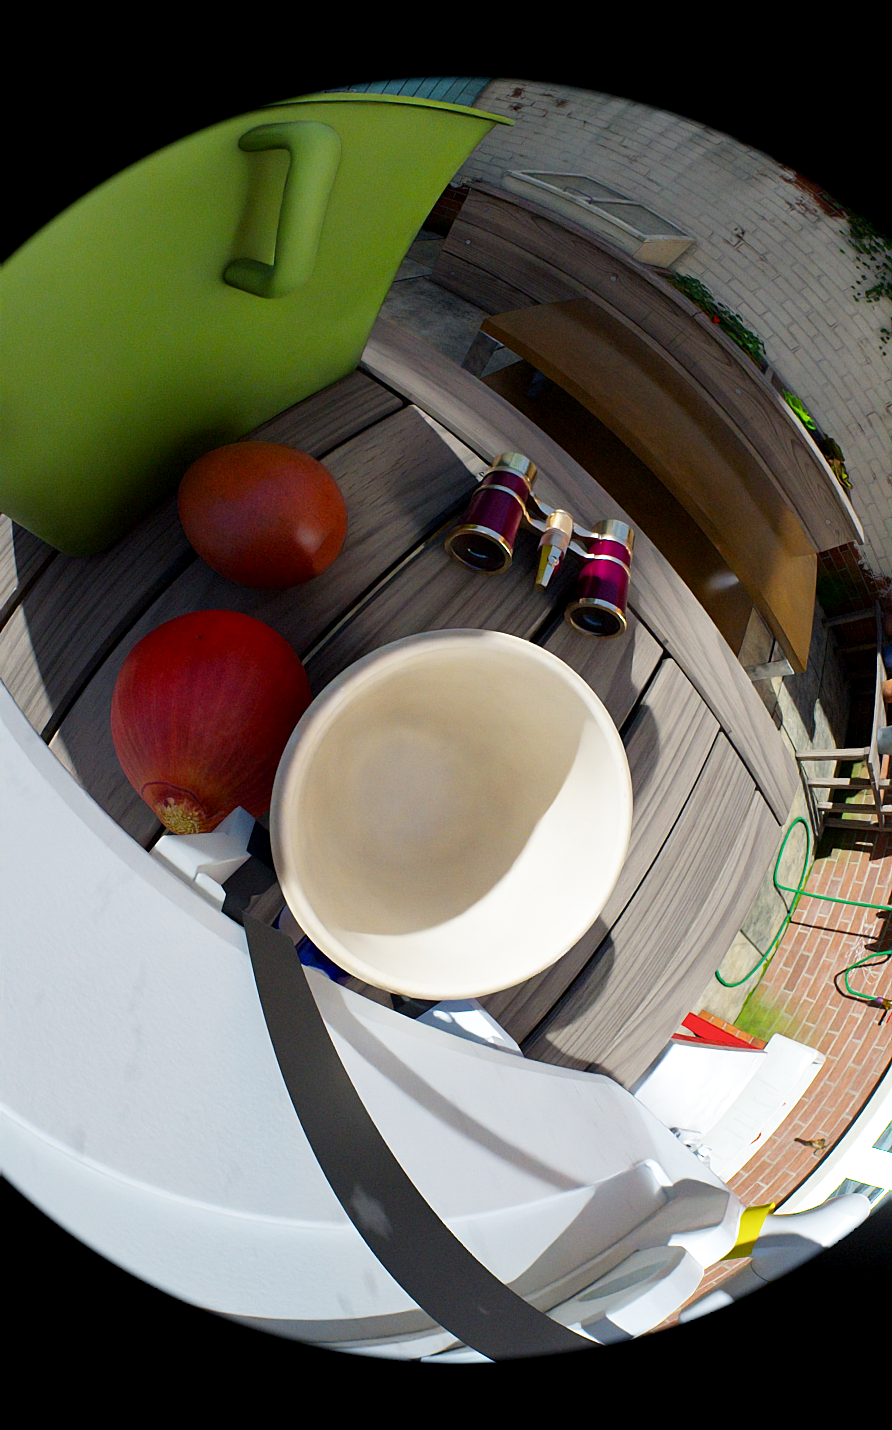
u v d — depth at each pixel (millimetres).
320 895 82
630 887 213
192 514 109
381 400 185
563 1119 51
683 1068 278
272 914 151
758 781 269
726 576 1145
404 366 190
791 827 1463
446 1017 93
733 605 1141
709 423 806
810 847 1579
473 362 701
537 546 208
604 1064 204
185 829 84
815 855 1607
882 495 1017
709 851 241
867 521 1201
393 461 183
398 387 189
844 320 448
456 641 84
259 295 61
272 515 110
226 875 68
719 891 244
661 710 228
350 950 74
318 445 172
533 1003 188
